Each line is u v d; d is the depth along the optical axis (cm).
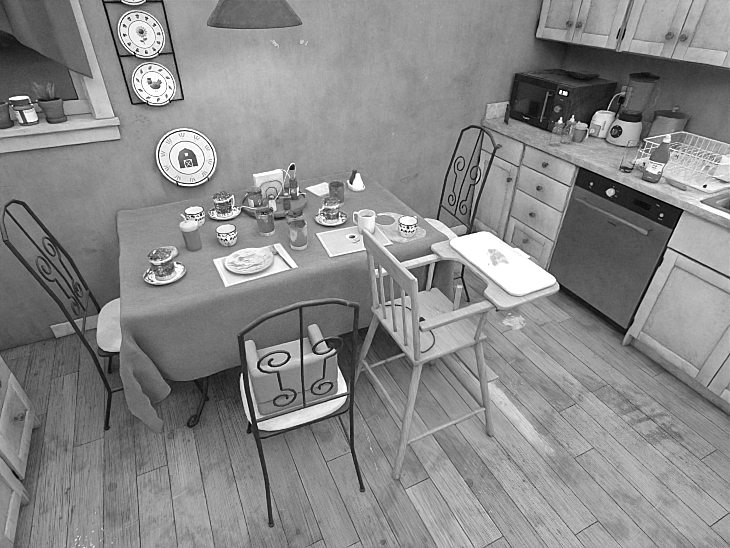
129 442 198.0
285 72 232.6
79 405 214.6
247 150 245.6
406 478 184.7
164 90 210.0
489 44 276.6
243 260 183.6
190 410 212.5
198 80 217.0
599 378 230.8
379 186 245.8
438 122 290.7
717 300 198.3
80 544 162.8
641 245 225.0
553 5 269.1
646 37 225.5
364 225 198.1
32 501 175.9
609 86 269.2
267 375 144.1
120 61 198.4
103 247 239.4
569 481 184.0
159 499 176.8
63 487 180.6
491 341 253.3
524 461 191.4
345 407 162.9
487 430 199.1
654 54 223.3
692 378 224.0
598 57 284.7
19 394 186.9
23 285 231.8
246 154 246.6
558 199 264.5
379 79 257.3
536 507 175.0
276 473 186.2
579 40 258.4
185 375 177.0
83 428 203.9
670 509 174.7
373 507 174.6
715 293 198.3
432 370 234.7
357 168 282.4
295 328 188.3
